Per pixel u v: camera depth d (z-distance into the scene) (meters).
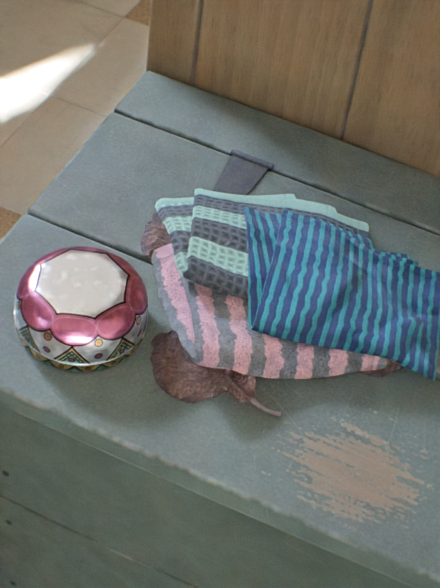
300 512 0.733
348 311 0.812
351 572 0.797
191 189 0.920
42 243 0.864
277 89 0.980
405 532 0.730
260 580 0.852
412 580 0.721
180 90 1.002
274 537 0.808
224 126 0.976
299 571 0.823
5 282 0.835
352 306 0.815
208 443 0.761
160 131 0.963
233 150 0.950
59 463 0.862
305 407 0.789
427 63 0.903
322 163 0.958
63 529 0.925
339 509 0.737
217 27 0.964
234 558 0.847
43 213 0.886
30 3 1.844
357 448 0.770
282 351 0.796
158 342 0.808
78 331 0.765
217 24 0.962
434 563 0.717
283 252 0.835
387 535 0.728
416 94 0.926
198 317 0.790
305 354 0.797
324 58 0.940
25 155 1.601
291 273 0.820
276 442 0.767
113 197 0.905
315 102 0.973
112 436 0.757
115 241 0.873
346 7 0.901
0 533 0.976
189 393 0.781
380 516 0.736
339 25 0.914
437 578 0.711
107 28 1.818
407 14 0.883
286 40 0.944
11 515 0.946
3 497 0.935
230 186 0.925
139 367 0.797
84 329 0.765
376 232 0.910
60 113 1.668
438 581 0.712
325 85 0.957
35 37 1.784
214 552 0.853
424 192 0.947
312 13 0.917
